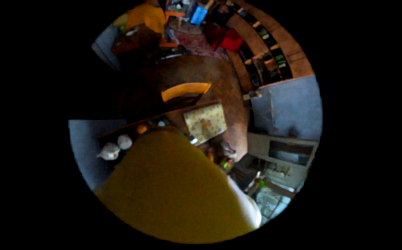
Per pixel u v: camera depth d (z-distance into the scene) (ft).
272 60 2.693
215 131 2.050
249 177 3.606
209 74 4.947
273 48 1.989
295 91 2.195
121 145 0.909
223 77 5.514
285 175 2.676
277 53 1.967
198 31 4.683
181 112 1.694
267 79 4.287
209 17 4.048
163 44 2.918
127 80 2.832
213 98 5.016
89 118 0.636
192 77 4.417
